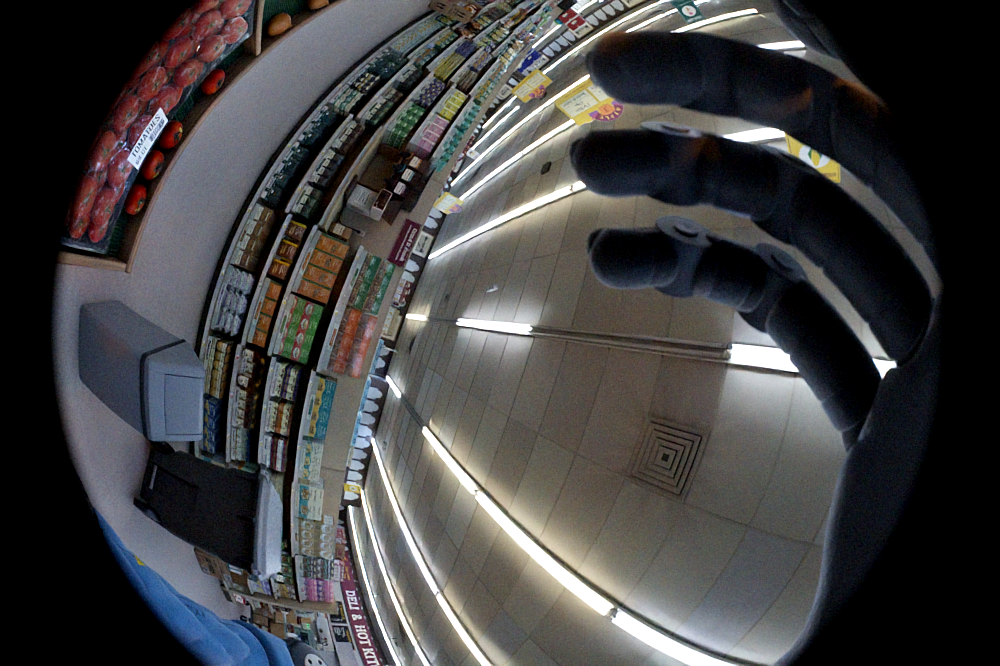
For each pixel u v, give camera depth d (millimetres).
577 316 3131
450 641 2373
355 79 1756
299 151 1656
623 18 4652
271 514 1131
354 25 1058
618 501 1912
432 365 6293
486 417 3906
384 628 4002
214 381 1420
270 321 1781
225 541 633
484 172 8776
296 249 1862
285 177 1638
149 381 338
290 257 1830
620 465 2056
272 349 1786
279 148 1552
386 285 2414
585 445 2437
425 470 4923
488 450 3597
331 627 3739
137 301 475
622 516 1812
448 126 2878
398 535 5034
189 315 1137
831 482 543
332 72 1468
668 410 1896
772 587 482
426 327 7611
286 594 1527
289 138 1583
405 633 3296
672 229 50
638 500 1774
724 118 1818
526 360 3613
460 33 2317
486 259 5795
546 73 8421
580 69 5685
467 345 5142
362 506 8260
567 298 3368
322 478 2229
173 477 615
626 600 1324
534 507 2596
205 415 1336
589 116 2963
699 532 1238
